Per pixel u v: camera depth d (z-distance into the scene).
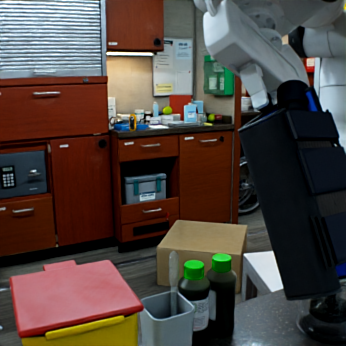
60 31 2.577
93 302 0.321
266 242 3.155
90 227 2.922
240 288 2.463
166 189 3.217
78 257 2.915
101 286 0.347
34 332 0.283
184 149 2.995
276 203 0.380
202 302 0.540
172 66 3.438
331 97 0.987
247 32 0.445
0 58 2.442
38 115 2.594
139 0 2.869
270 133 0.380
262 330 0.581
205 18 0.448
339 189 0.388
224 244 2.488
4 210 2.610
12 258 2.766
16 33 2.455
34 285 0.347
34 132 2.604
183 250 2.419
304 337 0.560
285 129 0.375
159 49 3.021
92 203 2.892
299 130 0.373
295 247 0.366
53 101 2.621
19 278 0.359
